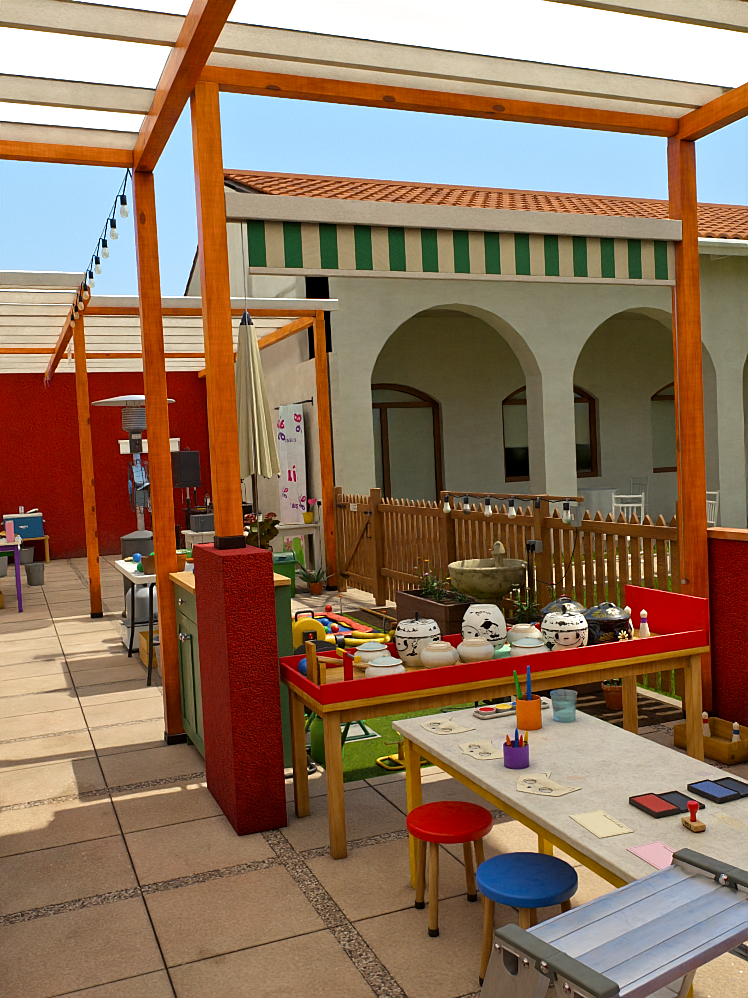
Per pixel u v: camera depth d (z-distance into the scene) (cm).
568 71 413.5
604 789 238.1
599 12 364.6
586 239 441.9
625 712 434.6
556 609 401.6
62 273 795.4
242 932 284.2
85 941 283.5
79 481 1525.0
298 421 1086.9
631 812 222.4
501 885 239.0
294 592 969.9
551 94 432.5
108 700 576.9
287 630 431.7
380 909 294.3
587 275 442.7
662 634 414.9
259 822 359.8
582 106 439.0
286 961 266.5
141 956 273.2
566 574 595.4
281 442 1148.2
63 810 393.6
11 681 643.0
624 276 450.6
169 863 336.1
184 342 1209.8
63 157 451.9
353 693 329.9
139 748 475.2
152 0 338.1
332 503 1003.0
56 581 1214.9
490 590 610.6
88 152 456.2
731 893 141.1
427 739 286.9
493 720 303.7
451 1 349.9
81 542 1529.0
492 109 418.0
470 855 294.7
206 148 369.4
